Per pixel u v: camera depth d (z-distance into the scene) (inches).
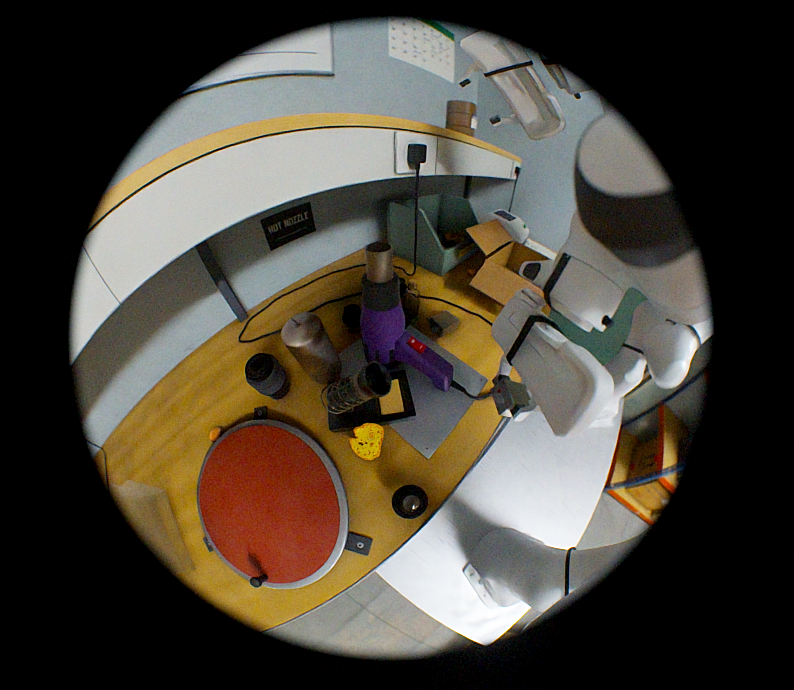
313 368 12.87
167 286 11.99
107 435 7.54
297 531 7.53
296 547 6.86
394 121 8.88
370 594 20.36
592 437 15.55
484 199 38.24
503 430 17.86
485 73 4.18
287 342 10.85
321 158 8.20
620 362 12.46
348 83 11.05
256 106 8.11
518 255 23.75
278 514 8.03
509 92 4.78
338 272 24.80
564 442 15.98
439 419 13.10
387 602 19.00
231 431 11.10
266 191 7.44
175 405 12.50
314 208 20.28
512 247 23.77
